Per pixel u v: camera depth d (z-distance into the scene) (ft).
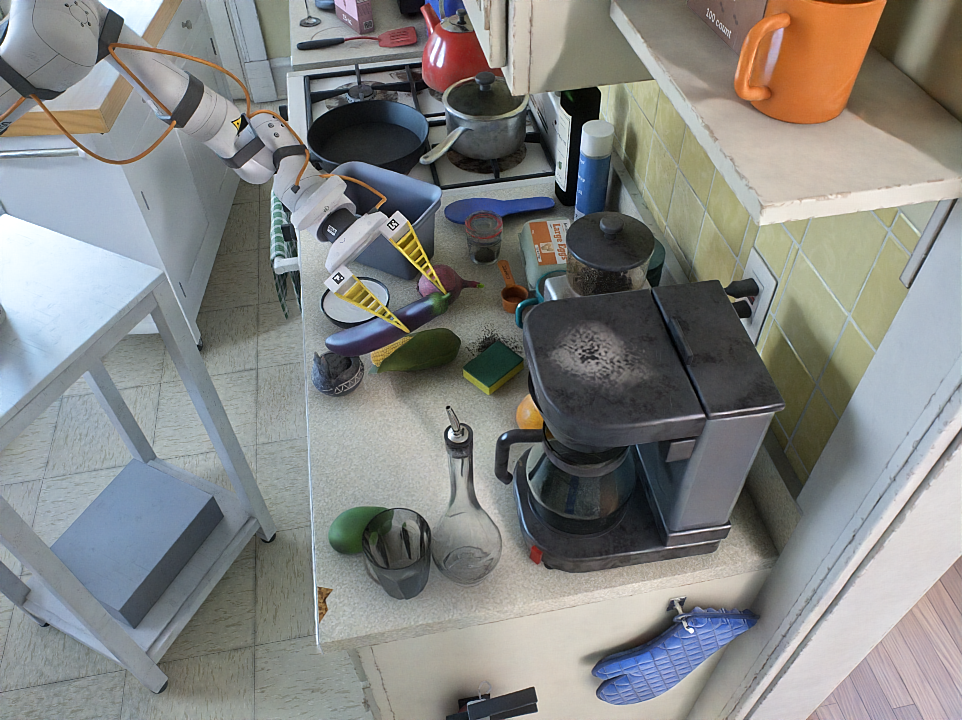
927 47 2.051
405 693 3.603
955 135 1.923
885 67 2.164
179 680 5.879
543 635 3.390
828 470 2.750
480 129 5.024
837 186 1.788
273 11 10.873
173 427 7.541
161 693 5.816
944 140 1.909
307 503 6.922
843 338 2.634
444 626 3.122
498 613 3.127
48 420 7.636
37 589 5.888
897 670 5.801
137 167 6.705
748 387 2.524
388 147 5.300
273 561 6.541
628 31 2.410
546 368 2.601
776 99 1.940
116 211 6.736
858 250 2.474
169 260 7.323
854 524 2.618
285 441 7.395
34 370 3.926
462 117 4.986
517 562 3.239
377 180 4.448
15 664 5.987
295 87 6.079
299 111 5.828
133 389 7.886
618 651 3.720
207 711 5.720
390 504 3.444
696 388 2.534
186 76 3.277
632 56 2.708
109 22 2.991
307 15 6.895
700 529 3.052
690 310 2.773
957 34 1.941
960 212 1.940
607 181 4.529
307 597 6.315
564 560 3.104
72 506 6.954
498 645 3.379
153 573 5.648
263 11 10.847
